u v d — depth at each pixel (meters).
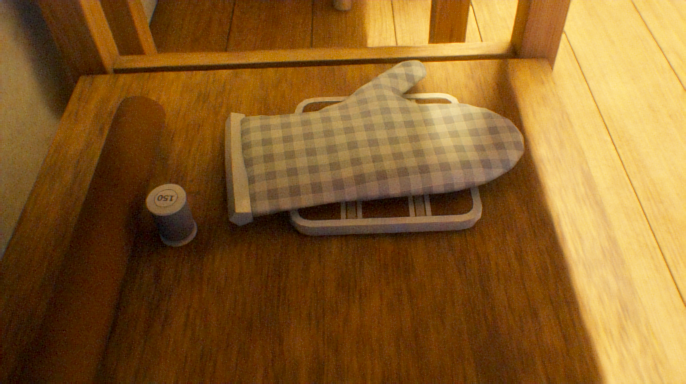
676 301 0.667
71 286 0.451
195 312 0.488
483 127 0.576
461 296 0.493
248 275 0.510
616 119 0.862
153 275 0.512
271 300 0.494
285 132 0.570
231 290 0.501
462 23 0.805
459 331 0.472
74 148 0.616
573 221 0.541
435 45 0.720
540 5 0.651
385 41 0.997
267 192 0.530
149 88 0.677
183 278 0.510
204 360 0.461
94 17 0.663
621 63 0.946
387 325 0.477
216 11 1.067
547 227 0.537
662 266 0.697
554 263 0.512
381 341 0.468
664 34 0.993
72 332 0.429
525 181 0.573
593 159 0.811
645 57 0.955
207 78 0.687
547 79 0.672
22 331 0.480
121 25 0.791
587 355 0.457
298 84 0.676
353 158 0.548
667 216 0.745
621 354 0.457
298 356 0.461
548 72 0.680
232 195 0.528
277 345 0.467
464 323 0.476
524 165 0.587
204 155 0.605
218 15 1.059
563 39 0.990
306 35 1.013
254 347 0.467
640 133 0.842
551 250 0.521
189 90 0.673
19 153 0.626
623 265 0.509
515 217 0.545
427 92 0.662
